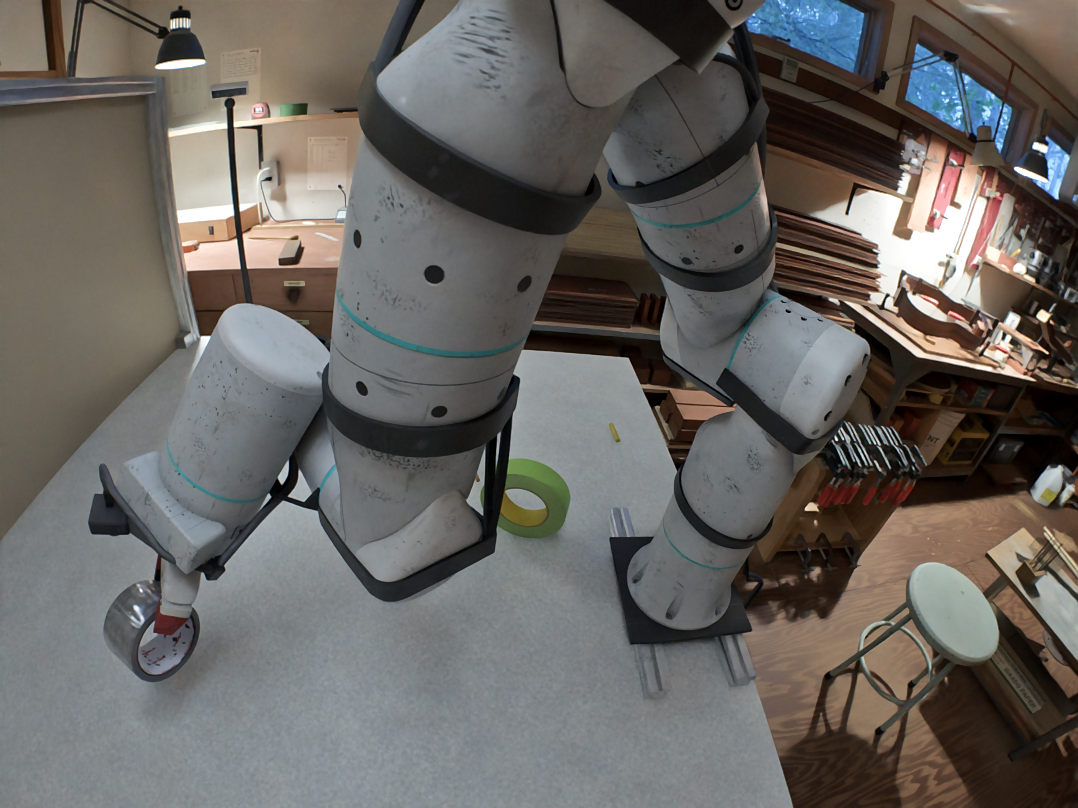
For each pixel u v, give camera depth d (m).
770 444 0.397
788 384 0.362
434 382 0.204
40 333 0.561
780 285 1.689
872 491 1.363
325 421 0.330
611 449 0.924
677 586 0.540
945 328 1.623
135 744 0.325
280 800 0.335
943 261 1.911
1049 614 0.833
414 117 0.135
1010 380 1.656
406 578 0.287
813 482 1.370
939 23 1.194
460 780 0.399
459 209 0.154
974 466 2.019
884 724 0.977
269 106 1.381
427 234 0.159
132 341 0.857
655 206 0.279
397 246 0.164
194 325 1.088
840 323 1.806
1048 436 2.546
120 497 0.253
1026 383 1.681
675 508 0.522
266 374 0.256
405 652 0.525
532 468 0.655
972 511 1.917
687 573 0.523
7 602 0.387
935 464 2.014
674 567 0.534
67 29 0.774
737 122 0.224
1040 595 0.899
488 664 0.528
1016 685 0.904
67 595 0.441
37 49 0.698
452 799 0.379
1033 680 0.923
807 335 0.358
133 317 0.851
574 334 2.079
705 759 0.434
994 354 1.832
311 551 0.629
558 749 0.443
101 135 0.611
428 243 0.161
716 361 0.420
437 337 0.188
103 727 0.324
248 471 0.284
